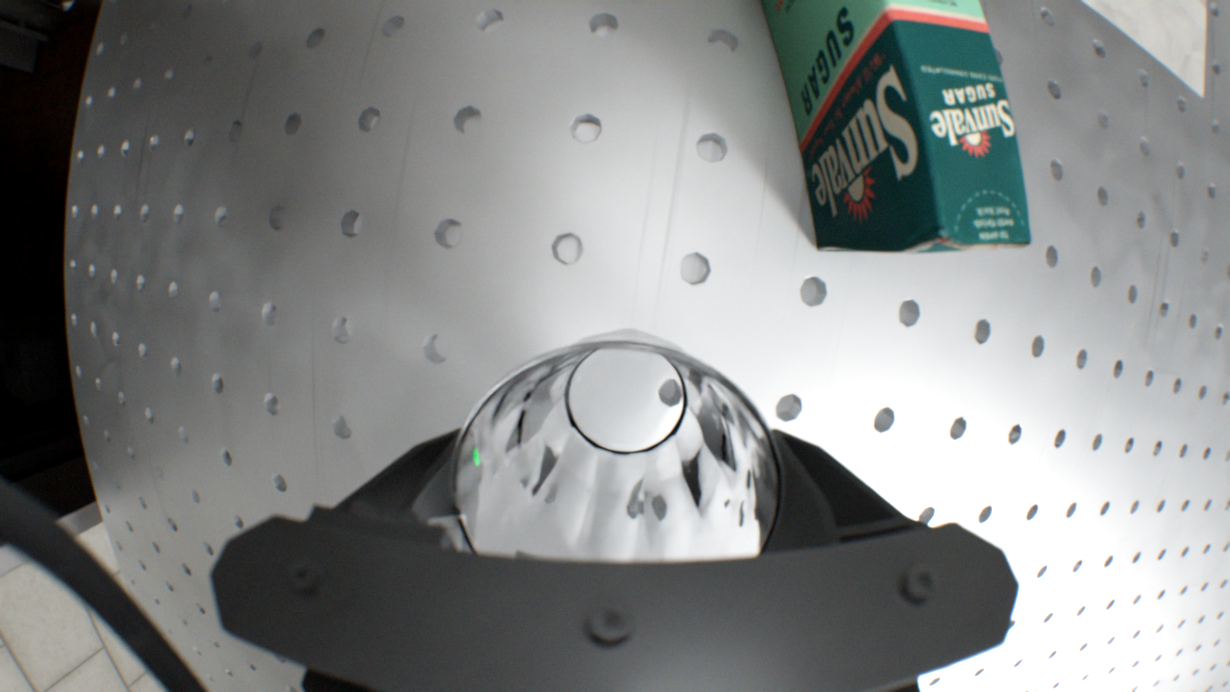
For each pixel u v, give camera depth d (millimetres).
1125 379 159
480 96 180
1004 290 166
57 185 1246
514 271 190
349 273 198
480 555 51
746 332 184
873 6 83
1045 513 179
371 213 193
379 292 198
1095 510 173
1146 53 123
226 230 203
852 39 98
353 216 202
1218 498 154
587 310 189
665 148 177
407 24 177
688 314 186
